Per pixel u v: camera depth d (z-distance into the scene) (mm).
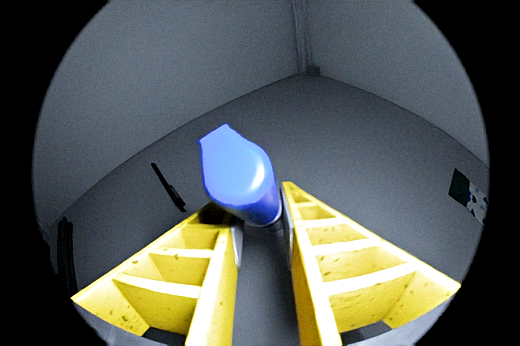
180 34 305
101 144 317
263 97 455
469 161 226
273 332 146
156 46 291
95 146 309
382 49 319
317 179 266
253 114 406
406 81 317
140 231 246
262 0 348
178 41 312
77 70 205
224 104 461
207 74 393
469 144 237
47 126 203
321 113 375
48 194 251
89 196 318
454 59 180
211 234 59
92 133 292
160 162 346
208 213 71
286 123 366
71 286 162
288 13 406
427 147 271
